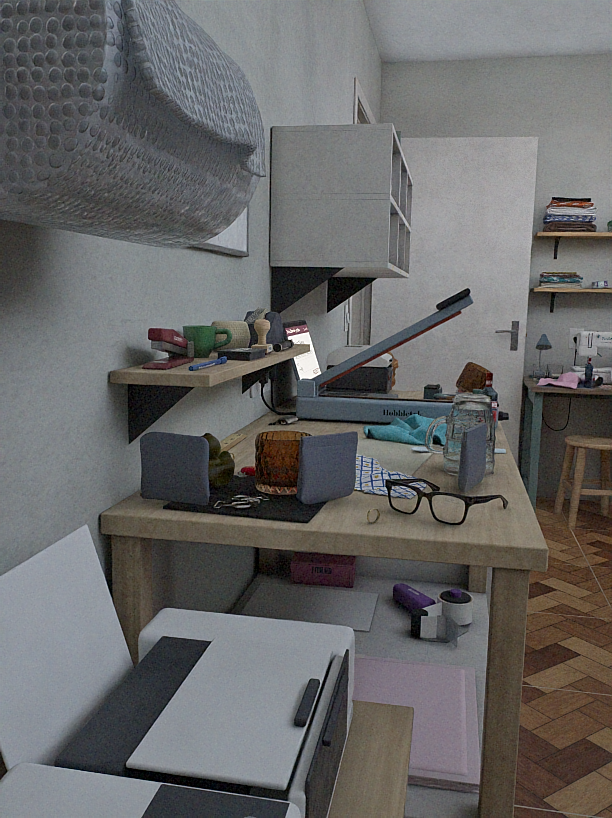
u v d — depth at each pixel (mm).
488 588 1907
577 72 4186
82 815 580
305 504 1104
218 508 1069
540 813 1742
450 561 969
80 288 979
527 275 4217
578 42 3964
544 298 4394
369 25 3750
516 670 983
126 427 1140
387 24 3760
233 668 800
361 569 1942
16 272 834
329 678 797
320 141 1889
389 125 1851
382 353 1850
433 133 4380
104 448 1070
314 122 2475
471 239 4231
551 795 1806
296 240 1936
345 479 1133
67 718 756
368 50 3758
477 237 4225
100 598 871
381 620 1676
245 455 1457
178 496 1099
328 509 1097
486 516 1077
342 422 1867
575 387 3838
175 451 1086
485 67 4274
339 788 809
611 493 3914
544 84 4227
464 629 1632
